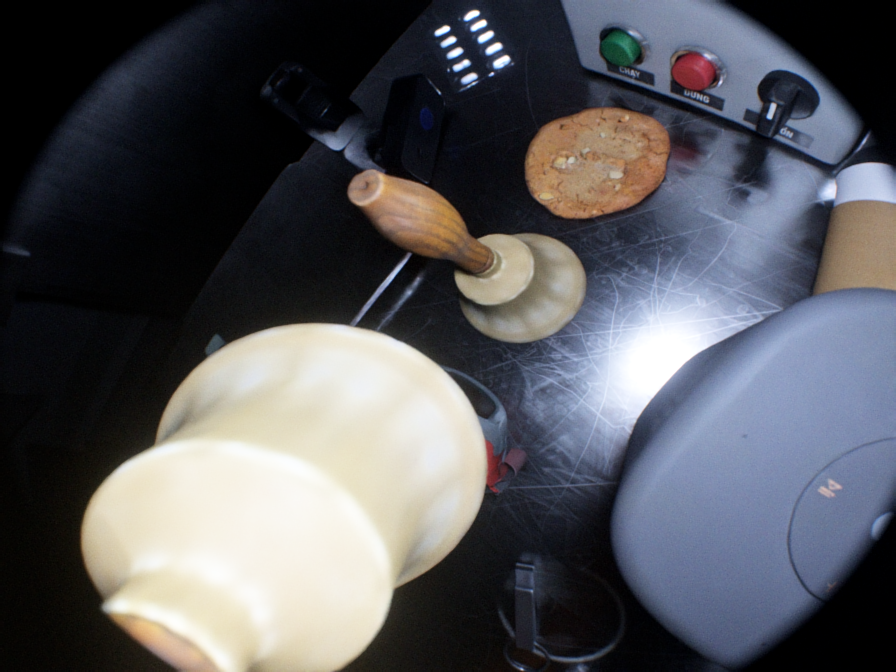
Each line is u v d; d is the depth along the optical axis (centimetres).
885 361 7.0
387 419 7.8
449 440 9.1
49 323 130.7
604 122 24.0
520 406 25.3
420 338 28.8
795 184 20.2
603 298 24.0
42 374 140.2
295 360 8.6
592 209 23.9
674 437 8.6
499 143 27.9
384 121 26.5
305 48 47.6
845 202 15.8
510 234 26.8
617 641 21.3
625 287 23.5
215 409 6.8
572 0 19.2
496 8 29.4
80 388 157.3
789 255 20.1
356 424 7.0
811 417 7.5
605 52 20.9
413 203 12.5
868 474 6.9
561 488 23.8
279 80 26.1
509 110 27.9
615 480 22.6
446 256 15.7
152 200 48.6
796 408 7.6
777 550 7.4
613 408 23.1
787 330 7.9
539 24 27.7
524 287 20.7
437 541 9.0
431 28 31.1
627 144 23.5
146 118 41.1
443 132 29.9
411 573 9.3
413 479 7.3
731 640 7.4
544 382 24.9
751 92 18.1
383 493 6.0
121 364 166.3
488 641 24.3
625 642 21.1
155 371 176.4
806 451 7.4
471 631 24.8
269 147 54.8
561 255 24.1
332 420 6.7
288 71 26.1
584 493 23.2
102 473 110.9
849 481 7.0
